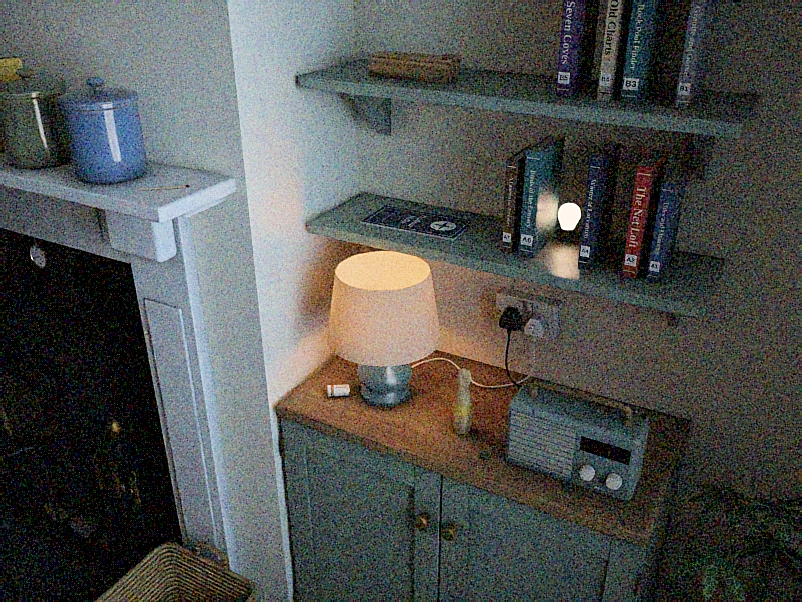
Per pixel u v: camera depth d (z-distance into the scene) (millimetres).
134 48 1439
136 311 2030
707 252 1451
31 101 1426
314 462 1711
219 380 1726
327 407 1660
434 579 1655
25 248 2439
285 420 1689
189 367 1698
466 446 1534
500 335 1771
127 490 1963
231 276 1563
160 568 1979
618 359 1641
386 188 1764
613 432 1338
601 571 1416
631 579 1377
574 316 1652
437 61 1386
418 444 1541
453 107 1594
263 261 1539
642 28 1183
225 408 1758
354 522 1727
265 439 1730
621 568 1379
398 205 1713
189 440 1812
